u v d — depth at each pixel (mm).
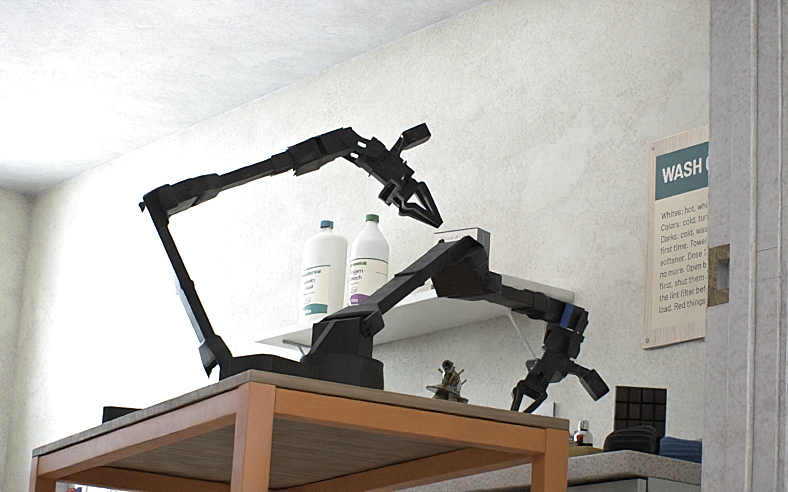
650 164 3841
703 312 3636
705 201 3692
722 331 2028
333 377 2716
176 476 3328
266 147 5056
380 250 4364
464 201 4322
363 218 4628
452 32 4490
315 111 4899
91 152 5694
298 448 2946
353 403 2516
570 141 4067
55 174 5934
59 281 5883
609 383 3818
